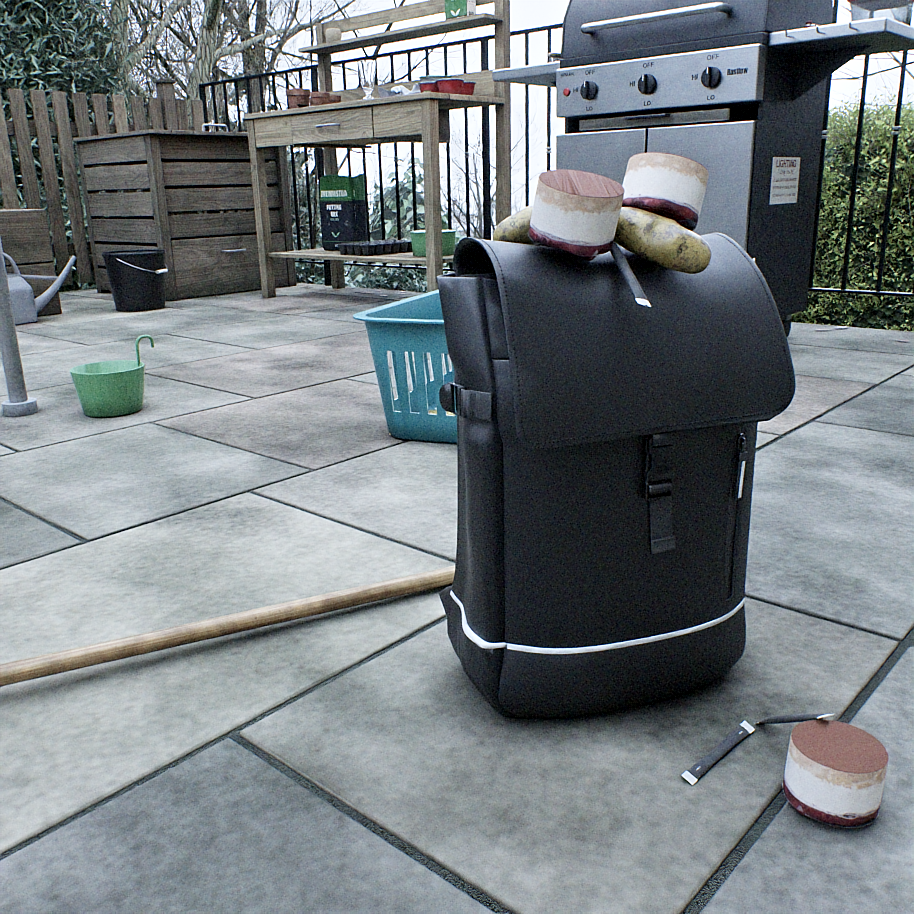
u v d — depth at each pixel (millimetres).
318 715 893
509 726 867
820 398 2118
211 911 653
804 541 1289
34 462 1773
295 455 1776
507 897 658
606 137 2697
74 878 688
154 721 892
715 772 791
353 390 2337
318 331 3325
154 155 4195
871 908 640
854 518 1371
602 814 742
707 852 697
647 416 767
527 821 737
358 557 1276
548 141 3747
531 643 829
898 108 2844
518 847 708
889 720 861
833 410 2006
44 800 779
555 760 814
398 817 745
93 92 6761
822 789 710
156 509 1490
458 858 698
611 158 2702
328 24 4343
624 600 823
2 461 1786
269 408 2167
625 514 798
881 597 1112
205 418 2087
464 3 3681
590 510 789
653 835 717
